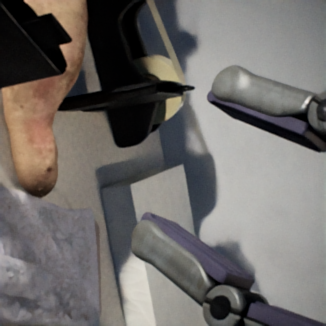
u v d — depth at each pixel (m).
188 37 0.674
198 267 0.156
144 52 0.586
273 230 0.684
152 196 0.567
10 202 0.394
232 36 0.658
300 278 0.684
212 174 0.695
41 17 0.272
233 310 0.145
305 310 0.689
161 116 0.573
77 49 0.394
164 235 0.167
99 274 0.502
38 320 0.405
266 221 0.685
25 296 0.393
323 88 0.638
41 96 0.388
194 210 0.710
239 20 0.652
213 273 0.154
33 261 0.410
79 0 0.396
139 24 0.689
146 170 0.644
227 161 0.686
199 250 0.160
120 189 0.525
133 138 0.567
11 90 0.384
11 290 0.376
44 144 0.396
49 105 0.395
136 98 0.459
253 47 0.653
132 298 0.536
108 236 0.534
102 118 0.555
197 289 0.155
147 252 0.168
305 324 0.134
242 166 0.682
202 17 0.665
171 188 0.622
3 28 0.272
